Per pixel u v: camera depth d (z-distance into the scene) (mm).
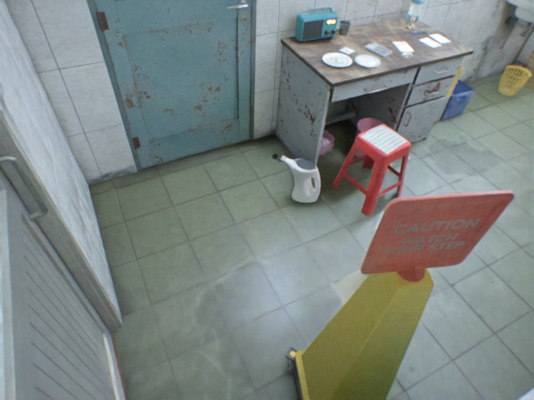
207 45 2134
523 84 3349
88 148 2215
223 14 2040
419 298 867
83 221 1654
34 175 1034
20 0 1587
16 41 1519
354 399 1278
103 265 1820
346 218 2322
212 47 2157
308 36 2243
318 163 2662
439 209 695
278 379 1657
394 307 878
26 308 816
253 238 2179
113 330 1748
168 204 2323
